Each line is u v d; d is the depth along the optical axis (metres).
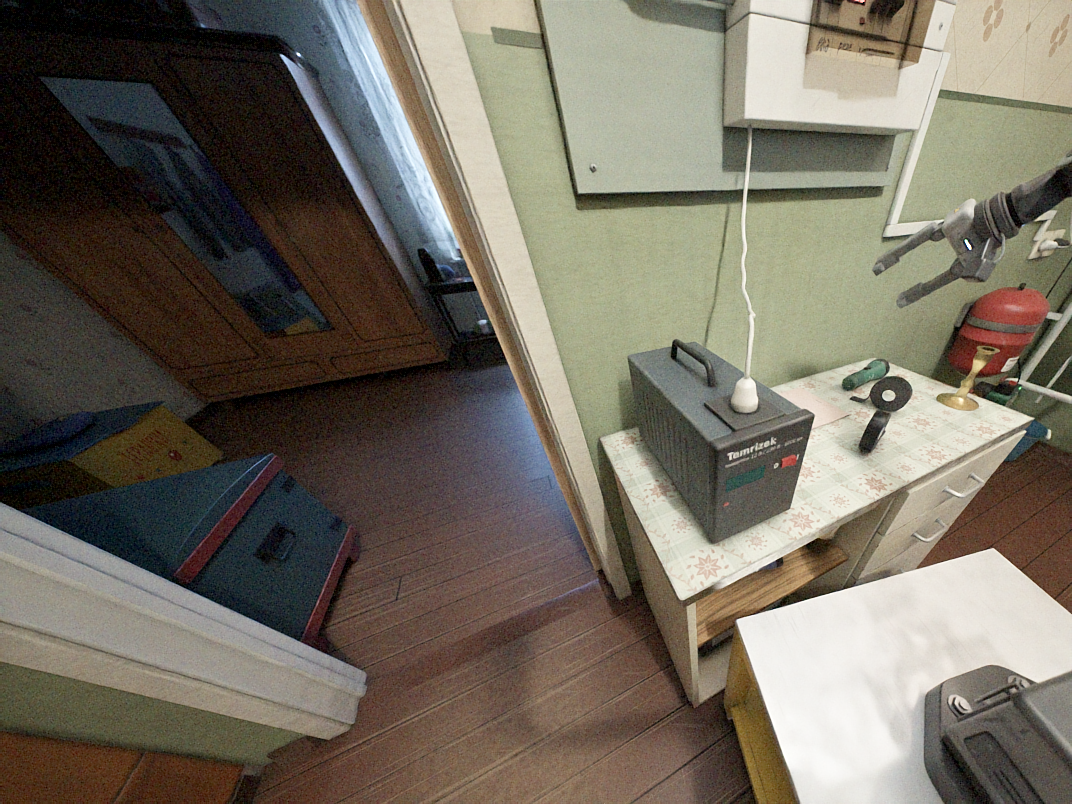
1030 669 0.466
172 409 2.186
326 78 2.190
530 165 0.448
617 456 0.671
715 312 0.710
